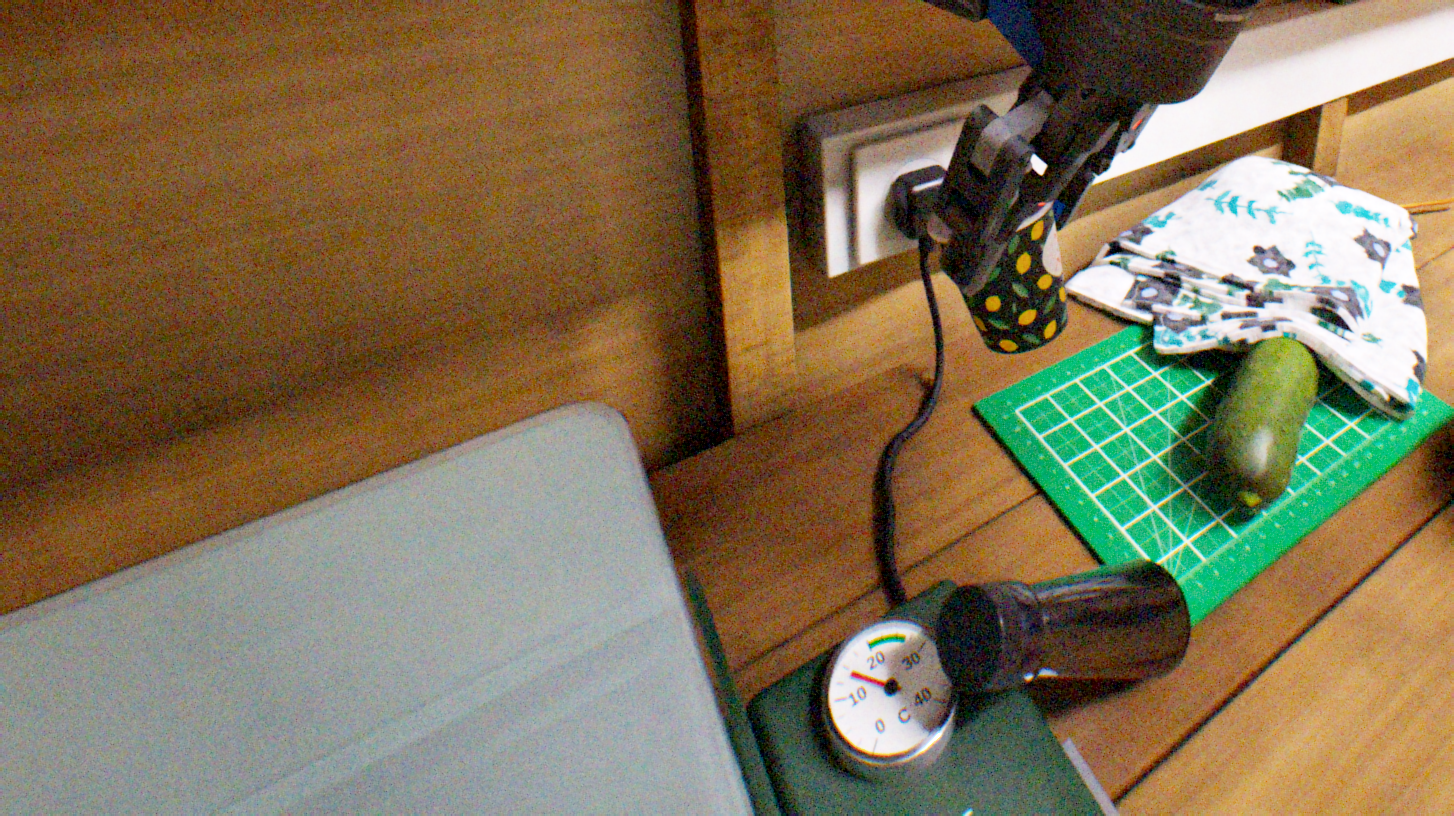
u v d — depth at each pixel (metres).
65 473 0.377
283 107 0.387
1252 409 0.484
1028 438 0.522
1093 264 0.704
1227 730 0.373
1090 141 0.316
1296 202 0.691
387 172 0.418
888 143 0.521
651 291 0.515
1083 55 0.291
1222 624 0.418
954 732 0.318
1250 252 0.660
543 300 0.479
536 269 0.472
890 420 0.539
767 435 0.525
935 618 0.359
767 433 0.527
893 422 0.537
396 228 0.426
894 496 0.485
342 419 0.436
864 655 0.338
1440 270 0.705
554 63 0.448
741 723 0.315
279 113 0.387
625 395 0.523
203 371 0.396
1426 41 0.895
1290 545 0.455
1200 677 0.394
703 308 0.538
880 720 0.315
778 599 0.425
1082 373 0.576
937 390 0.555
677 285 0.523
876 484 0.492
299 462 0.430
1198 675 0.394
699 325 0.540
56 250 0.356
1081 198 0.394
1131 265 0.671
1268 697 0.386
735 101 0.471
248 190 0.388
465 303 0.455
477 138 0.437
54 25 0.338
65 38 0.340
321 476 0.437
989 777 0.304
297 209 0.400
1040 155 0.326
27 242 0.350
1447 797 0.350
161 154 0.367
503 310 0.467
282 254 0.402
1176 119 0.689
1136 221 0.767
